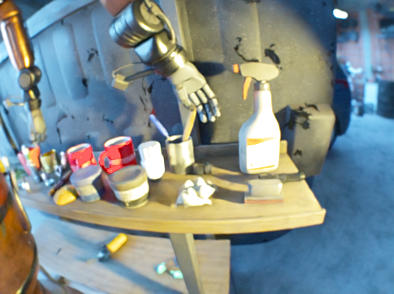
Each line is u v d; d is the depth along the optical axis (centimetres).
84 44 47.7
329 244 99.0
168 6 36.7
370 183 142.8
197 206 37.0
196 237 98.4
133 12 20.8
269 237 93.6
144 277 66.1
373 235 88.6
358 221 107.0
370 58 414.2
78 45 47.9
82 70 52.7
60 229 92.9
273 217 29.6
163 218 34.5
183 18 42.5
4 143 79.5
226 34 43.9
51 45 47.5
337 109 188.5
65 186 45.1
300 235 115.3
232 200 37.3
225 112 56.9
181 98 36.7
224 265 69.4
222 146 56.2
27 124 68.3
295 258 98.2
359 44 442.5
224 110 56.6
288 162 48.2
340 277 72.6
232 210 34.5
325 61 43.2
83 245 82.4
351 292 60.1
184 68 30.5
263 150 42.9
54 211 38.3
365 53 428.9
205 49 47.2
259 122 41.2
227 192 40.2
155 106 58.2
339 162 195.9
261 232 90.9
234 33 43.4
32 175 58.0
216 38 45.1
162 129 49.5
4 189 23.6
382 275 58.3
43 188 47.9
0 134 75.7
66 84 55.6
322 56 42.7
